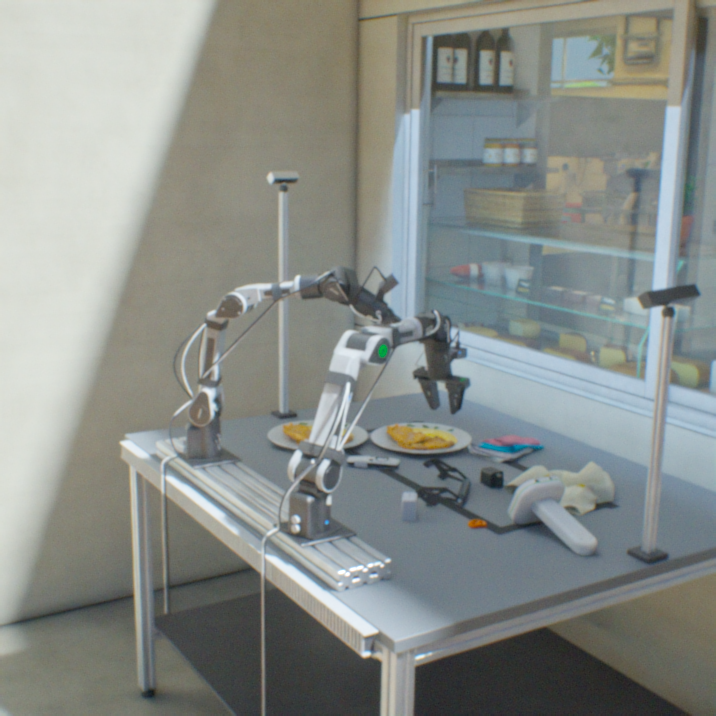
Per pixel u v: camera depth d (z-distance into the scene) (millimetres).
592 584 2001
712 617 2660
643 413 2799
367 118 3788
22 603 3537
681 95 2620
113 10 3299
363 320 3963
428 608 1891
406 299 3773
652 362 2799
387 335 2190
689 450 2668
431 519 2323
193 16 3440
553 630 3204
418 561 2096
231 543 2271
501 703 2638
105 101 3344
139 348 3575
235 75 3559
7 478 3423
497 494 2486
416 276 3718
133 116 3402
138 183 3456
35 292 3349
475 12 3260
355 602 1912
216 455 2576
